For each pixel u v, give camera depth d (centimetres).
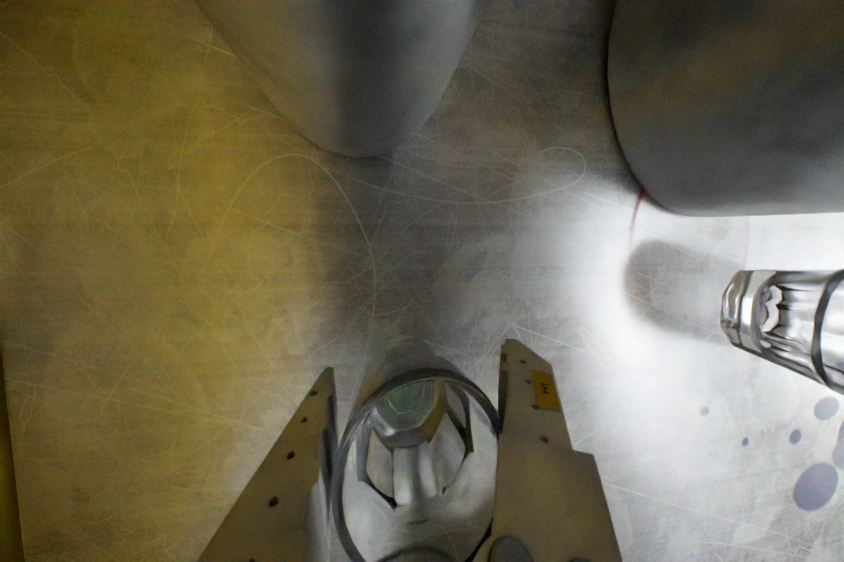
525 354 10.2
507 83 13.4
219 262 11.7
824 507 19.7
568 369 15.1
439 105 12.9
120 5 10.5
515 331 14.4
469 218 13.5
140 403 11.6
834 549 20.2
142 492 11.8
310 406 8.3
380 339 13.2
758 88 9.2
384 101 7.4
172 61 10.9
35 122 10.3
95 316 11.1
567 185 14.3
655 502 16.9
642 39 12.2
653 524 17.0
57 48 10.3
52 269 10.7
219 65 11.2
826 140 8.6
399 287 13.2
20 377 10.8
